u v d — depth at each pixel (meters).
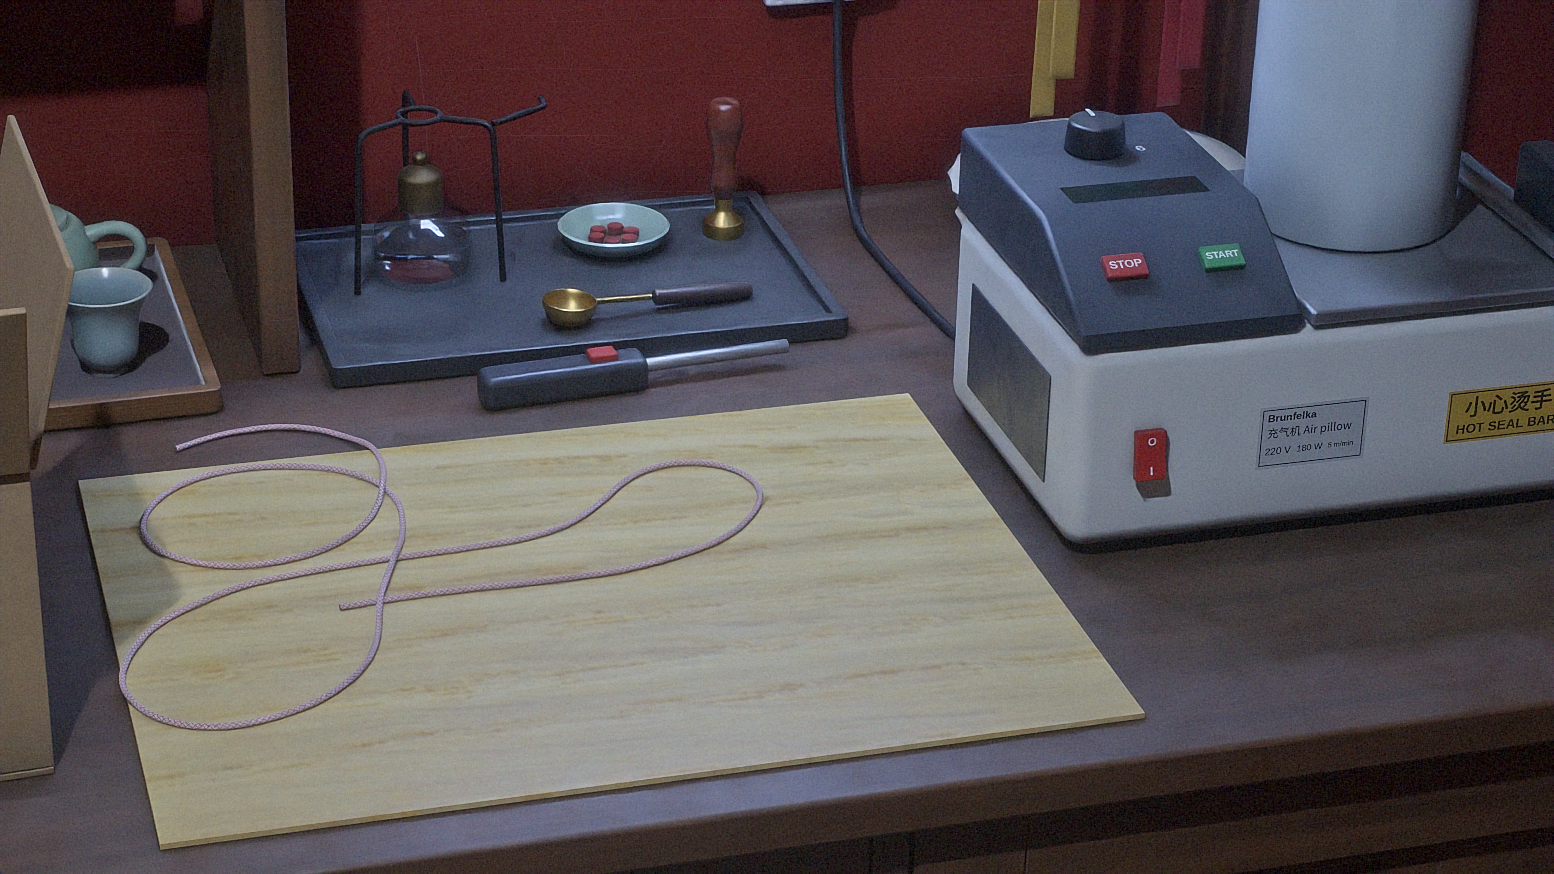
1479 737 1.600
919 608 1.663
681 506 1.755
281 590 1.665
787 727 1.559
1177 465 1.707
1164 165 1.764
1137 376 1.677
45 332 1.449
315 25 2.024
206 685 1.581
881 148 2.166
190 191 2.047
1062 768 1.540
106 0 1.982
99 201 2.034
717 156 2.044
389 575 1.672
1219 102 2.184
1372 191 1.741
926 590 1.680
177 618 1.638
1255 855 1.608
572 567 1.693
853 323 1.976
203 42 2.009
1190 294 1.684
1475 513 1.776
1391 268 1.742
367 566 1.689
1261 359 1.693
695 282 2.005
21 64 1.984
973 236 1.805
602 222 2.068
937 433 1.839
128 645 1.613
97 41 1.991
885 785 1.523
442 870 1.468
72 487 1.767
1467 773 1.623
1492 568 1.722
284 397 1.870
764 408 1.863
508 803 1.502
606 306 1.970
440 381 1.893
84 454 1.801
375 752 1.531
